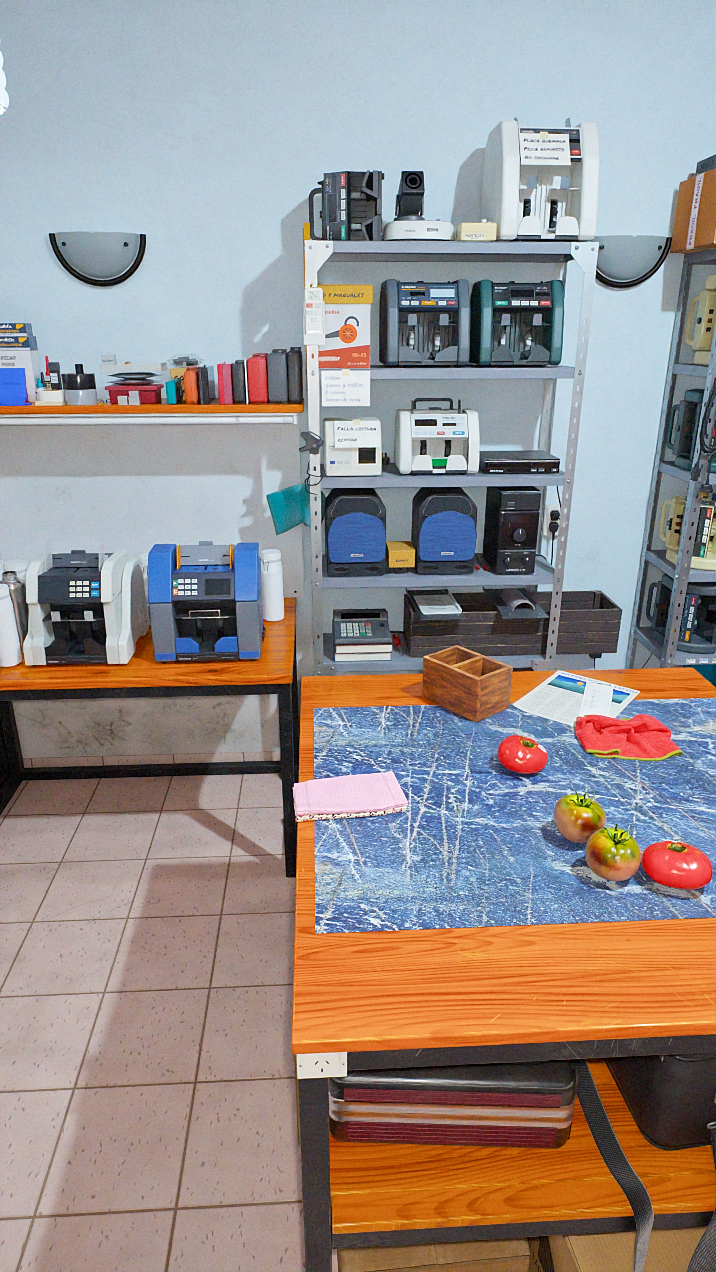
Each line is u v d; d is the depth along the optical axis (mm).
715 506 2702
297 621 3095
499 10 2379
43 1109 1855
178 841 2835
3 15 2315
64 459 2789
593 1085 1312
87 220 2528
